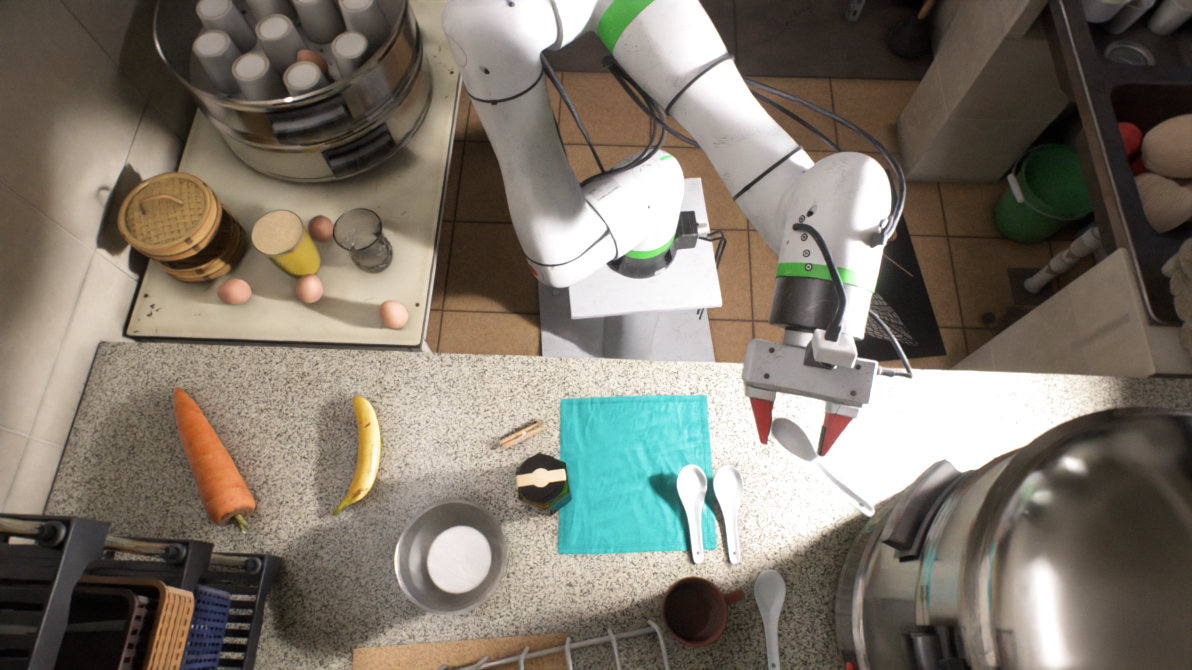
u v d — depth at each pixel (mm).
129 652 662
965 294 2020
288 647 959
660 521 1017
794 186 772
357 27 1210
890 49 2363
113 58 1146
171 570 775
